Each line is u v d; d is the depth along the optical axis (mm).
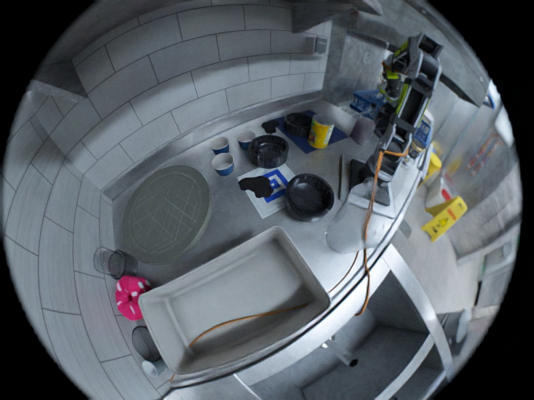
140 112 329
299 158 482
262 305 275
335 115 636
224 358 172
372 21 198
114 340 135
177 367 145
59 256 115
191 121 473
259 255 330
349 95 724
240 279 304
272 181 437
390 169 307
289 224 372
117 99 247
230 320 259
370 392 112
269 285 296
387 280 296
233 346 222
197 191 403
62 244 137
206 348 222
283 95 609
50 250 92
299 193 398
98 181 357
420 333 176
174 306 269
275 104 612
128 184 454
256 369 191
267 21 283
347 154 492
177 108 404
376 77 697
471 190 686
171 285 228
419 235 1121
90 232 258
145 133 390
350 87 666
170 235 343
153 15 116
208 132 538
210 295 286
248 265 320
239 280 303
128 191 452
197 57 305
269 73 481
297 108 662
